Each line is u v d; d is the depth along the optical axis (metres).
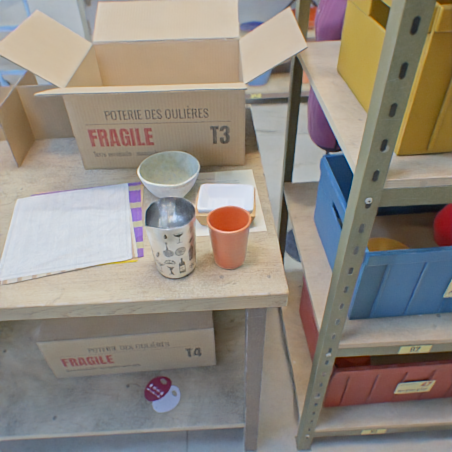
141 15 1.155
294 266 1.883
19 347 1.378
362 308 0.940
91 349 1.200
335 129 0.759
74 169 1.037
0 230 0.873
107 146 0.992
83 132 0.967
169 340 1.202
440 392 1.244
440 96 0.612
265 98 3.173
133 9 1.165
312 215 1.252
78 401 1.235
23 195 0.962
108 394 1.249
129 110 0.933
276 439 1.330
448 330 0.942
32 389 1.267
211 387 1.256
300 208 1.278
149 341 1.197
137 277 0.766
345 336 0.937
